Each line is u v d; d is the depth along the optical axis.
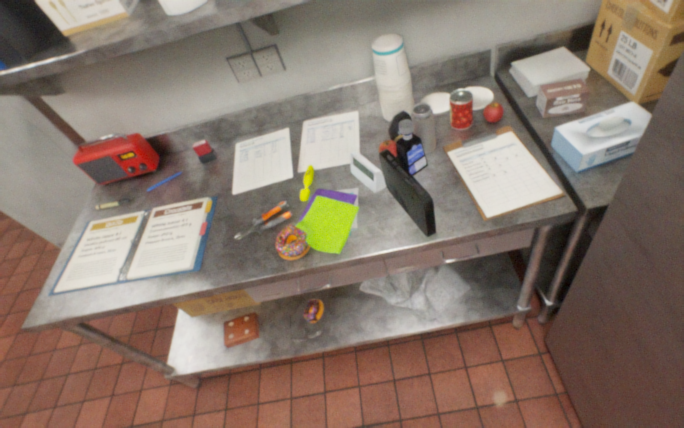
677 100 0.586
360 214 1.103
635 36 1.071
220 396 1.758
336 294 1.698
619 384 0.971
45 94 1.240
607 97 1.188
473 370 1.596
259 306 1.743
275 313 1.702
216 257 1.118
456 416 1.502
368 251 1.016
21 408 1.944
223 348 1.648
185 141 1.482
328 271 1.047
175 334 1.744
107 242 1.252
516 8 1.258
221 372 1.831
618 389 0.983
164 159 1.503
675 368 0.737
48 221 2.084
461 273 1.631
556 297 1.425
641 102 1.134
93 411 1.847
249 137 1.469
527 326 1.663
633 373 0.892
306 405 1.651
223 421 1.684
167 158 1.503
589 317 1.055
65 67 0.949
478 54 1.333
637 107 1.040
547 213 0.970
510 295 1.522
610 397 1.038
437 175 1.134
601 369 1.053
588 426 1.244
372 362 1.708
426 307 1.528
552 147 1.106
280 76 1.355
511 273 1.581
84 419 1.831
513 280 1.559
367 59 1.342
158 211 1.287
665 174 0.645
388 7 1.212
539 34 1.315
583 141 1.005
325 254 1.040
